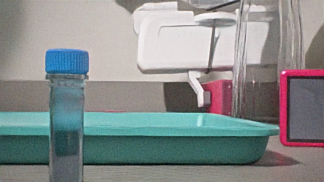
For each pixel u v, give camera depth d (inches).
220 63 22.80
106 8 28.03
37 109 25.80
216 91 22.27
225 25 23.18
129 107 26.29
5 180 7.46
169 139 9.10
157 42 22.89
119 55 28.07
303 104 13.27
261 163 9.73
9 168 8.74
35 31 27.62
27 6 27.59
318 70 13.20
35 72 27.59
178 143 9.12
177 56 22.79
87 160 9.17
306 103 13.25
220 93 21.68
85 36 27.89
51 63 5.43
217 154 9.20
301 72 13.29
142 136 9.07
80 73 5.50
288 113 13.36
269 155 11.16
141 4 28.24
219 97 21.82
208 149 9.17
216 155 9.21
